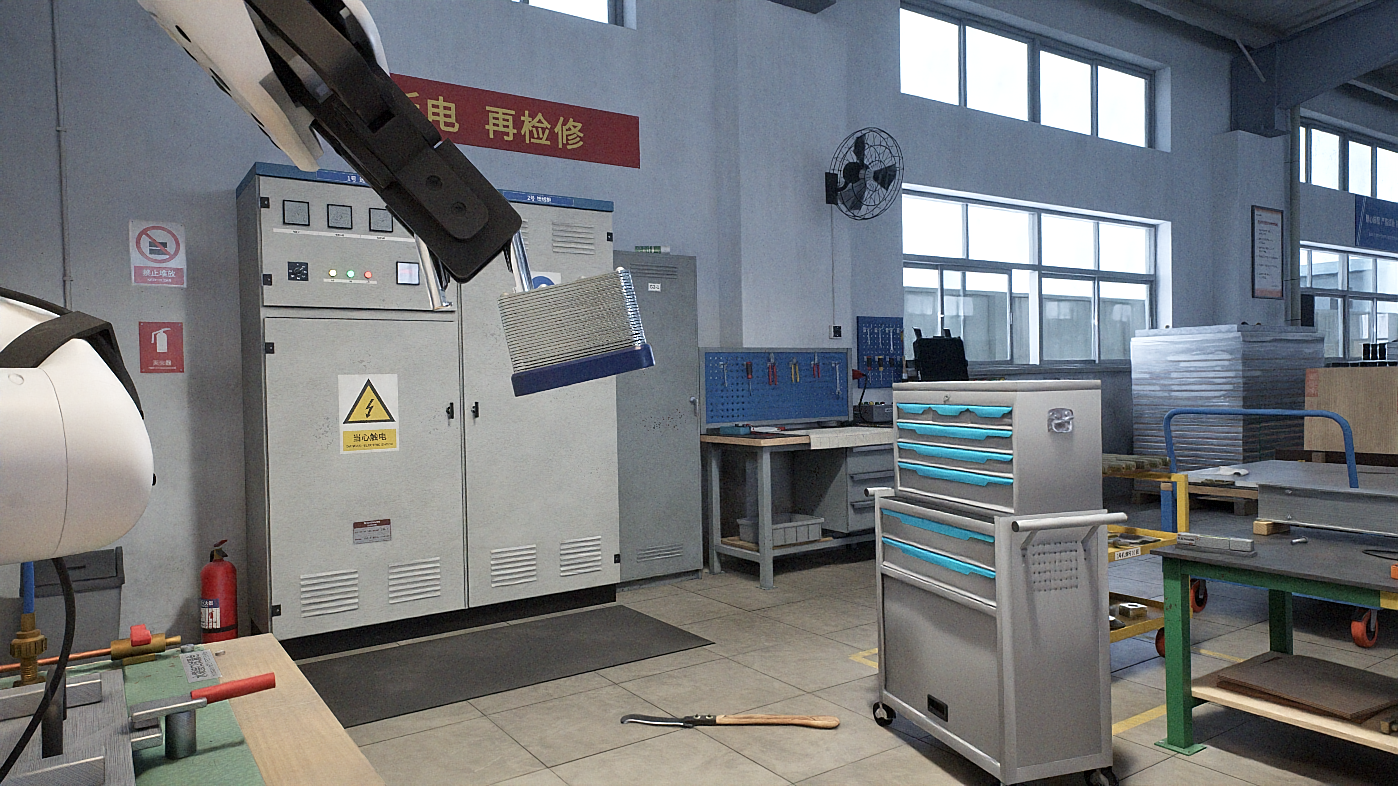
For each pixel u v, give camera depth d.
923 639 2.602
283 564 3.585
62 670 0.570
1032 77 7.523
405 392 3.852
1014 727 2.252
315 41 0.269
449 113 4.547
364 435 3.757
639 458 4.706
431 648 3.753
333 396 3.688
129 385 0.518
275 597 3.569
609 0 5.263
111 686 0.831
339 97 0.282
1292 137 9.620
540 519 4.206
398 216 0.320
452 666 3.507
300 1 0.272
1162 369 7.235
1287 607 2.985
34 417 0.414
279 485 3.576
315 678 3.409
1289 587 2.384
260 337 3.567
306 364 3.631
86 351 0.475
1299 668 2.752
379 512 3.792
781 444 4.696
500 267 4.093
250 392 3.828
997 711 2.287
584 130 4.976
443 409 3.945
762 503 4.693
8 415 0.407
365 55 0.302
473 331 4.022
